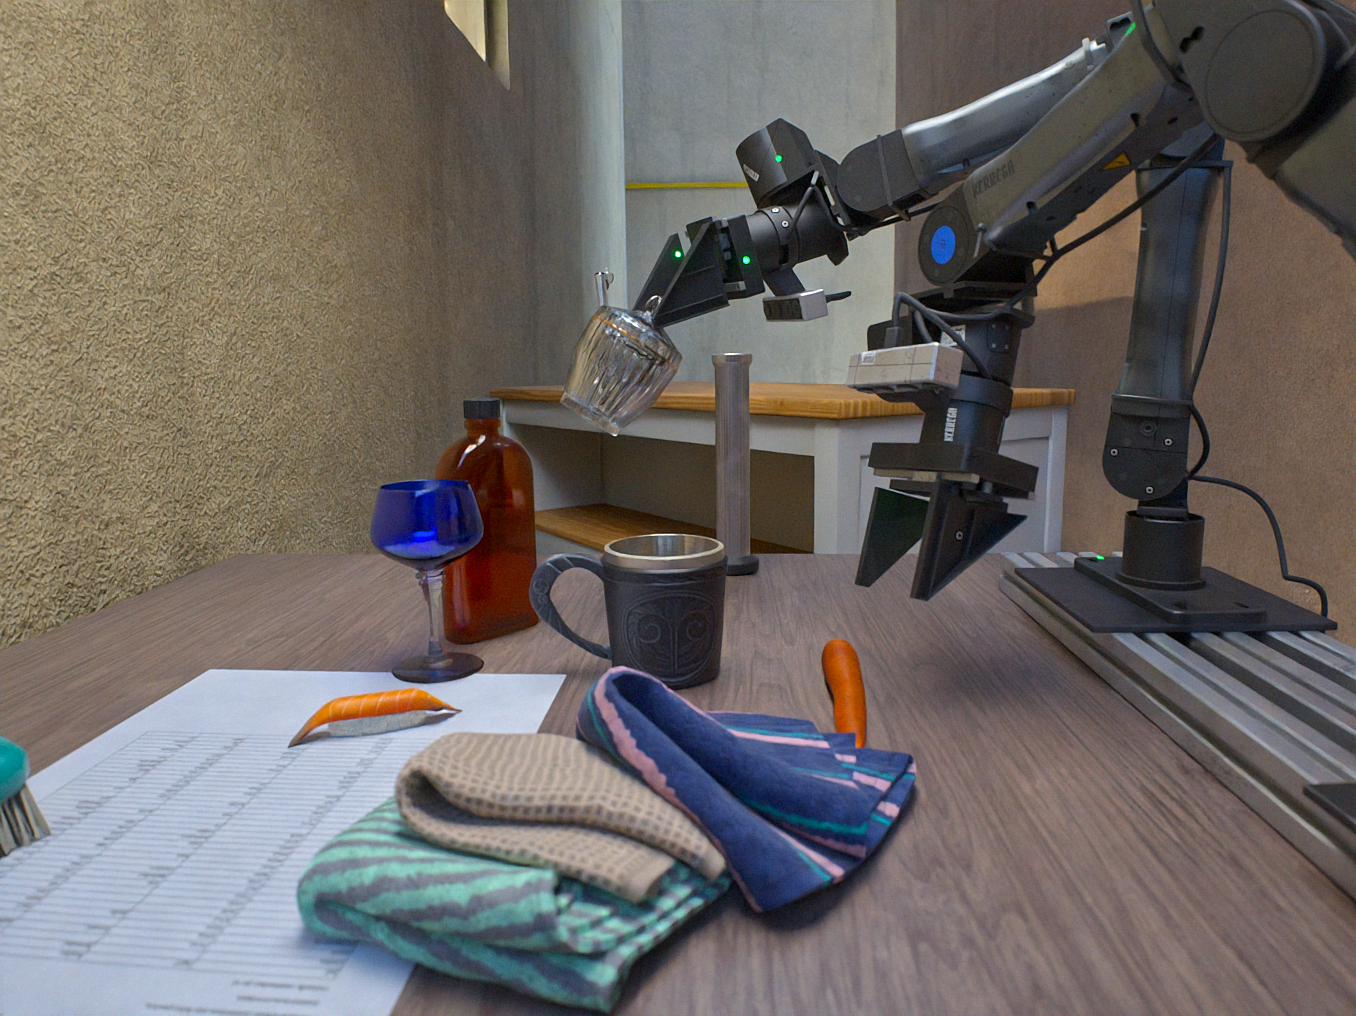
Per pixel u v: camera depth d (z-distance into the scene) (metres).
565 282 3.900
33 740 0.569
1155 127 0.479
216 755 0.549
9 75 0.809
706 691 0.655
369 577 1.021
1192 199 0.653
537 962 0.332
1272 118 0.384
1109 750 0.540
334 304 1.556
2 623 0.809
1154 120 0.472
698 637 0.657
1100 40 0.670
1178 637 0.658
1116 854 0.425
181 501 1.102
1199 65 0.414
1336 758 0.430
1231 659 0.584
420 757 0.385
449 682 0.678
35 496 0.854
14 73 0.815
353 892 0.351
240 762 0.540
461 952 0.341
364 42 1.674
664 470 2.179
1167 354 0.680
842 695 0.590
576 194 4.204
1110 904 0.385
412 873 0.347
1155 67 0.451
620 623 0.660
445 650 0.756
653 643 0.650
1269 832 0.438
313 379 1.474
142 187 1.019
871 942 0.365
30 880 0.407
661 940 0.369
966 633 0.781
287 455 1.383
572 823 0.388
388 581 1.001
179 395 1.098
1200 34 0.416
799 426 1.359
